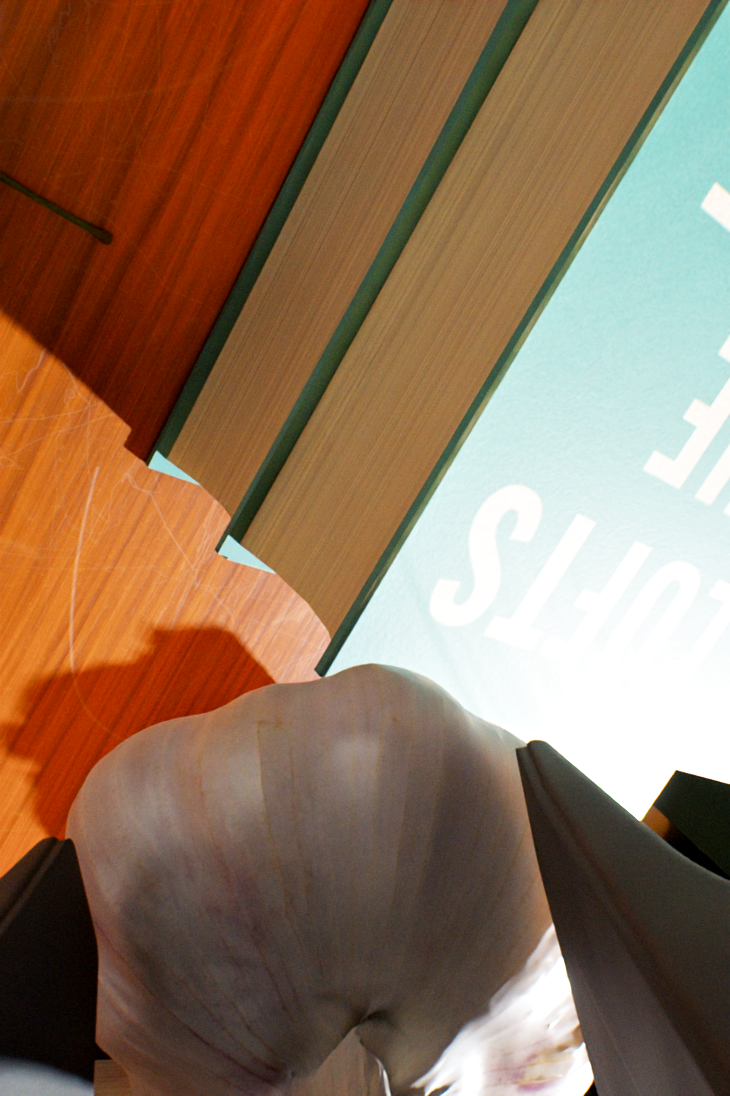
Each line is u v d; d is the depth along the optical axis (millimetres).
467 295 180
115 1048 107
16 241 202
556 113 176
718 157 159
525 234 174
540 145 176
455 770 106
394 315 188
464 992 100
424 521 164
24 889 91
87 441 226
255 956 100
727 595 211
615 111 167
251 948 100
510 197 178
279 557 196
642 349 169
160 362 226
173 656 263
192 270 220
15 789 259
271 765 105
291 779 104
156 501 241
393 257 188
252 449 220
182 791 108
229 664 273
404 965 100
